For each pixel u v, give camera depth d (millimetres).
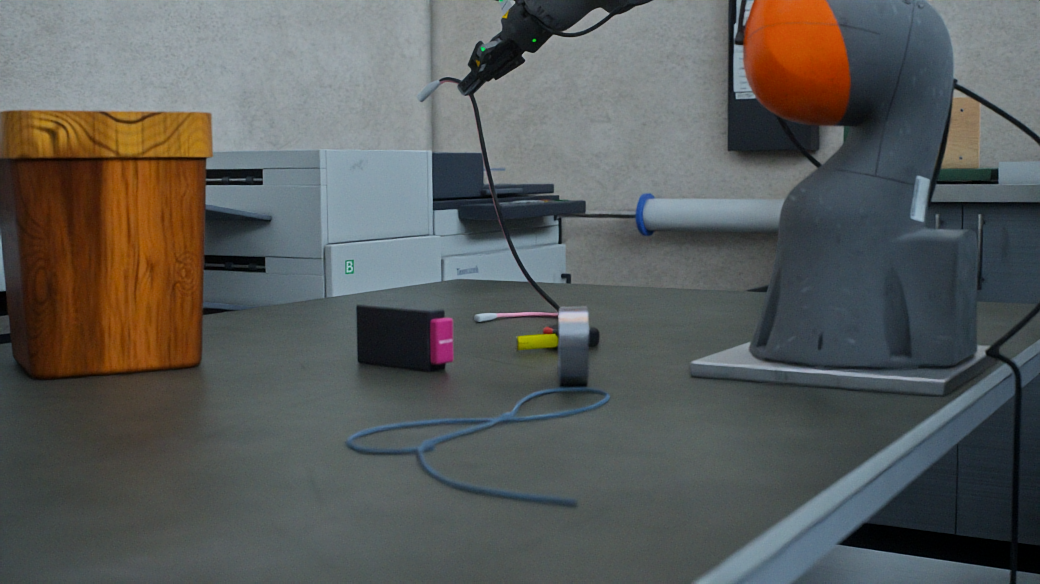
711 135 3832
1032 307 2181
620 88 3970
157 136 1535
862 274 1448
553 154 4109
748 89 3687
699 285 3893
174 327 1580
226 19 3465
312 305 2327
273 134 3646
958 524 2951
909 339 1444
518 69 4148
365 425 1235
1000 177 2835
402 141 4191
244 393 1418
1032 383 2843
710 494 963
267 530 879
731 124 3720
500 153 4209
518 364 1607
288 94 3695
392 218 2900
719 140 3821
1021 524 2881
